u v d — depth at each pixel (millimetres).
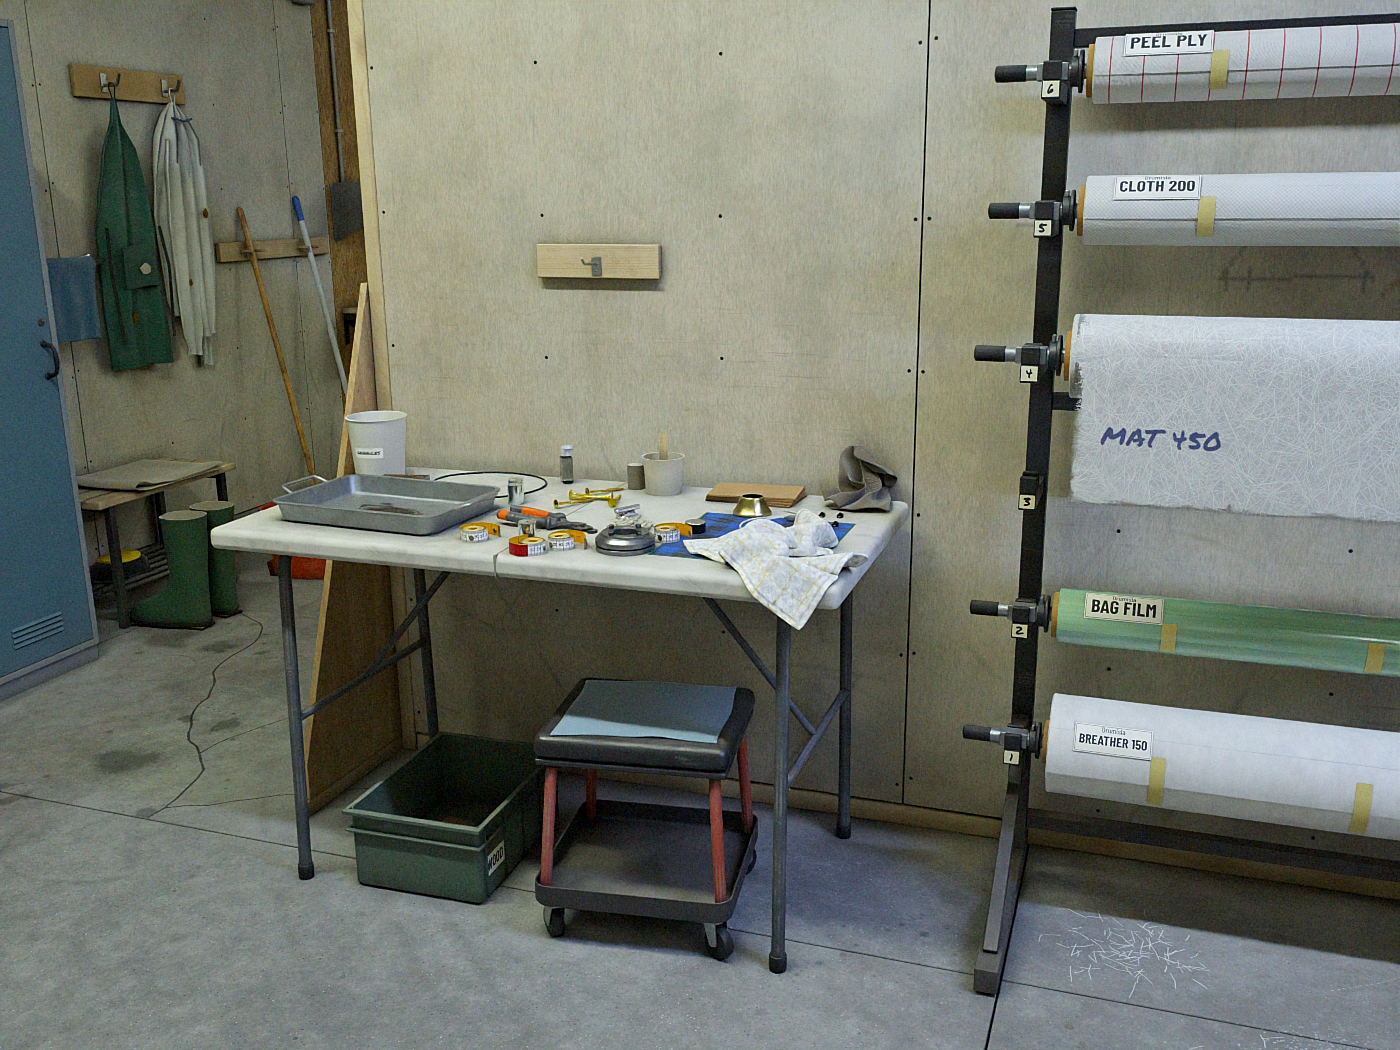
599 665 2941
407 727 3169
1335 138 2192
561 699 2998
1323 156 2204
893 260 2492
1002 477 2525
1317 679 2420
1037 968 2271
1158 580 2473
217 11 4719
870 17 2396
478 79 2687
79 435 4262
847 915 2442
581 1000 2194
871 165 2461
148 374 4533
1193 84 1984
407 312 2881
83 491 4093
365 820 2516
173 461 4486
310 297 5366
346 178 5539
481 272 2795
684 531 2314
